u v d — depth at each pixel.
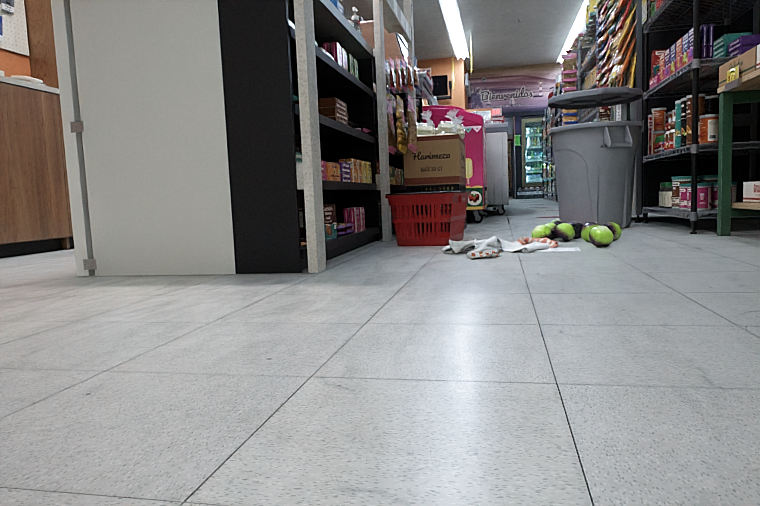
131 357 0.867
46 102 3.084
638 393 0.628
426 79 4.023
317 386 0.696
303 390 0.684
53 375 0.789
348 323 1.038
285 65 1.715
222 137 1.783
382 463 0.489
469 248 2.171
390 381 0.704
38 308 1.335
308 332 0.981
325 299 1.295
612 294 1.210
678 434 0.521
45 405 0.669
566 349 0.811
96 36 1.836
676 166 3.436
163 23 1.783
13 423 0.617
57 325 1.130
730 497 0.413
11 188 2.851
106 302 1.380
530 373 0.712
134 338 0.991
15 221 2.871
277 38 1.711
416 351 0.833
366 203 2.932
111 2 1.813
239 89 1.754
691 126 2.613
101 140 1.873
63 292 1.577
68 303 1.389
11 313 1.285
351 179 2.532
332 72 2.285
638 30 3.395
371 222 2.937
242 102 1.756
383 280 1.549
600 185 3.046
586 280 1.407
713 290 1.207
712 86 3.216
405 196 2.493
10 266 2.392
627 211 3.093
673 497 0.417
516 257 1.953
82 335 1.031
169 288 1.568
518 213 5.689
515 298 1.211
